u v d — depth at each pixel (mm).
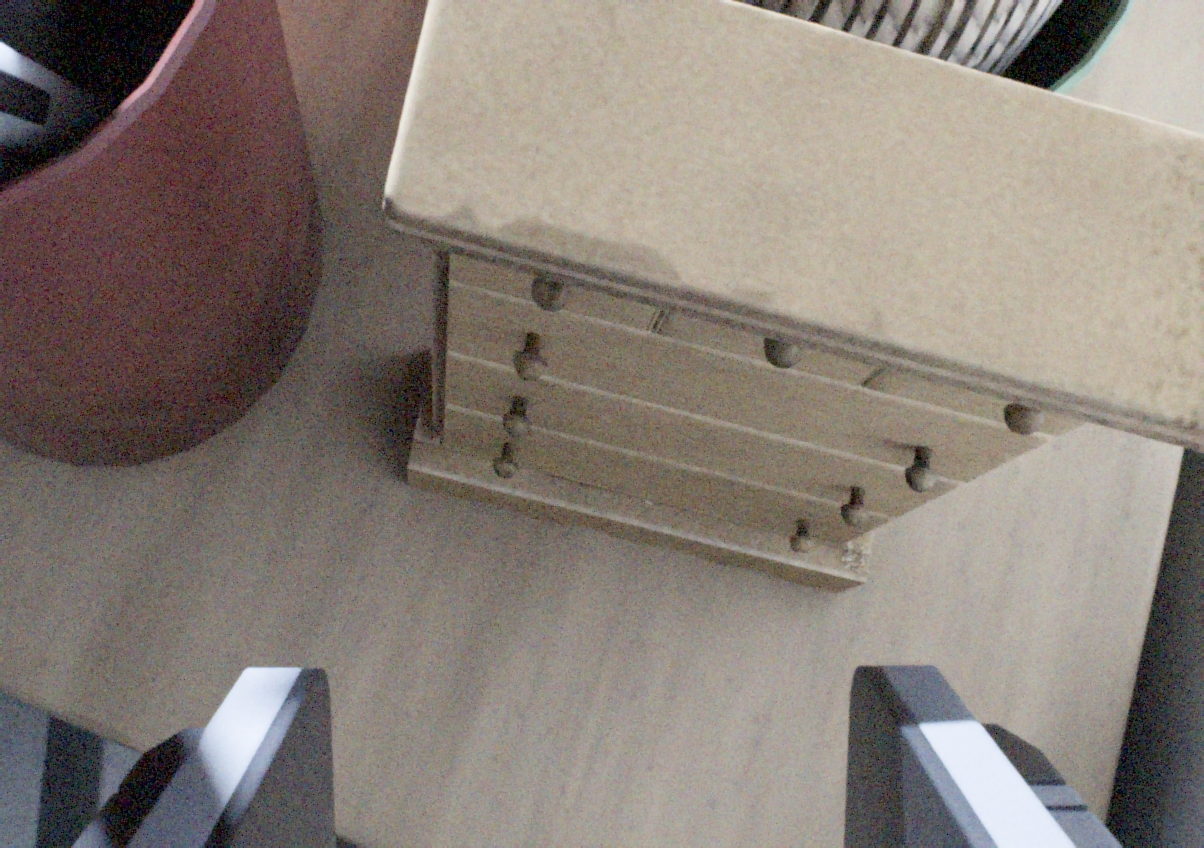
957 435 136
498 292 126
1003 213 104
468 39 101
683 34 104
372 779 198
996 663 215
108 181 121
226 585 201
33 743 990
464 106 99
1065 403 103
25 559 198
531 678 204
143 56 215
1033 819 81
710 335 124
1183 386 103
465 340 143
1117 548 223
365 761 198
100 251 131
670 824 202
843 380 128
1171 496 228
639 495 197
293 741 96
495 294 128
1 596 196
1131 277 104
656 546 210
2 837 972
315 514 206
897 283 101
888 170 103
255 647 200
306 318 207
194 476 204
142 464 204
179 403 182
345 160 220
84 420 174
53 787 985
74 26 208
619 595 209
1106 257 104
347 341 213
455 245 99
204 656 198
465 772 200
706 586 212
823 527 190
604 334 131
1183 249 105
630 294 101
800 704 209
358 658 201
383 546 206
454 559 207
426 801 198
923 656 214
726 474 176
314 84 222
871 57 105
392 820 197
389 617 204
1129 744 241
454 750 200
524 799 200
